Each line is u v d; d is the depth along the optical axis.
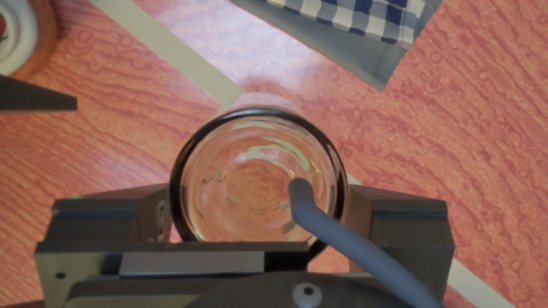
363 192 0.278
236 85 0.543
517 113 0.569
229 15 0.537
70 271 0.221
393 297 0.134
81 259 0.218
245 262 0.218
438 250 0.234
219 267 0.215
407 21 0.544
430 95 0.560
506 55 0.563
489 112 0.567
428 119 0.562
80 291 0.206
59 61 0.527
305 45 0.545
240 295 0.128
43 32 0.476
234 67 0.541
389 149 0.561
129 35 0.531
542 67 0.567
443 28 0.556
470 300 0.581
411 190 0.566
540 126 0.572
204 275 0.214
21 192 0.534
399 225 0.239
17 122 0.529
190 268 0.214
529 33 0.564
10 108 0.253
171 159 0.543
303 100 0.549
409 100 0.559
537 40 0.565
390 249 0.232
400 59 0.553
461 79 0.561
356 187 0.308
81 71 0.530
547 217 0.581
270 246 0.223
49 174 0.535
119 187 0.541
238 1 0.520
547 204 0.580
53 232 0.227
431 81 0.559
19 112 0.270
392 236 0.235
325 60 0.548
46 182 0.535
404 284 0.133
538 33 0.564
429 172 0.566
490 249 0.578
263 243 0.224
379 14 0.535
